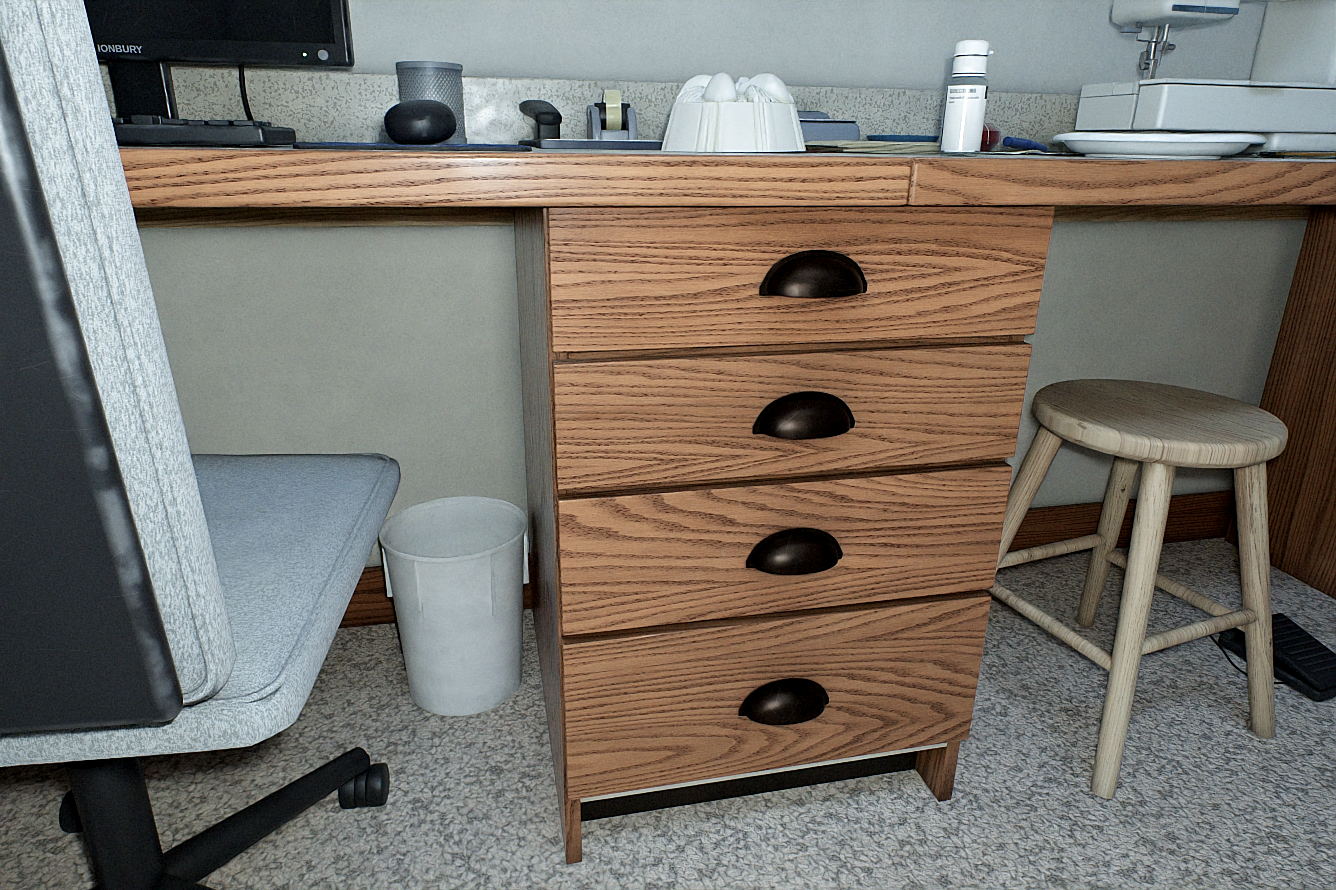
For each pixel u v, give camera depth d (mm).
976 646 947
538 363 881
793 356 780
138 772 737
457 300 1270
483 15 1152
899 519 867
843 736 948
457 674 1157
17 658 410
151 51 920
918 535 879
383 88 1139
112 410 390
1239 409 1101
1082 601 1414
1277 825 1016
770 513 830
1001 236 786
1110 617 1459
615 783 899
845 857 961
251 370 1238
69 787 1047
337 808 1020
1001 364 832
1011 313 815
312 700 1215
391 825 996
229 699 501
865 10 1261
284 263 1200
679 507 806
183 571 434
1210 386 1640
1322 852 977
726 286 743
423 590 1106
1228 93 1006
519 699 1223
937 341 829
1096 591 1385
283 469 823
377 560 1380
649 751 895
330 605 612
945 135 773
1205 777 1091
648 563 818
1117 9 1067
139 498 411
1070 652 1357
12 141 321
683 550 822
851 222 749
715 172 677
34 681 416
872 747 963
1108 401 1133
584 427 757
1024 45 1333
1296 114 1035
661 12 1200
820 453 820
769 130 809
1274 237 1558
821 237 747
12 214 329
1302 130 1045
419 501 1362
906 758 1089
